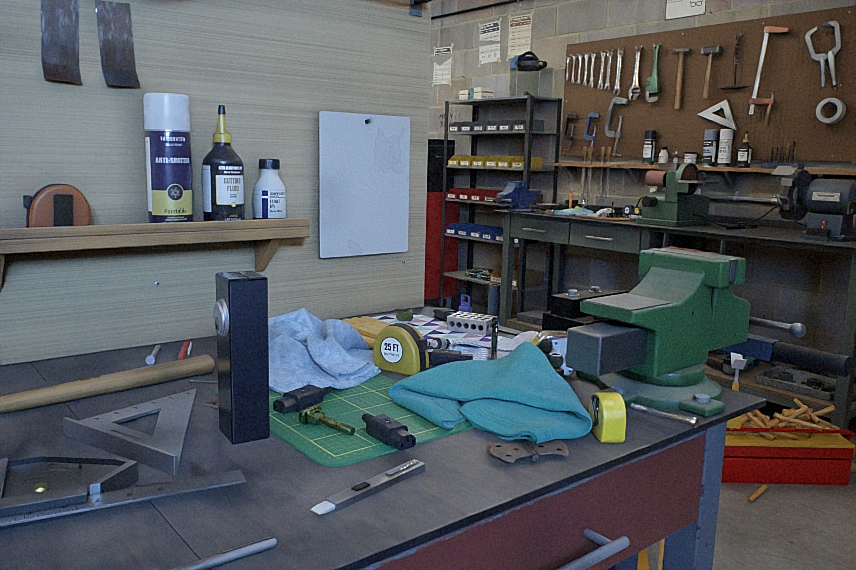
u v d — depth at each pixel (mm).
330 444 763
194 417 838
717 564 2196
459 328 1273
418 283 1472
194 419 832
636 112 4272
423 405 845
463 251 5627
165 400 872
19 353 1025
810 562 2221
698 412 885
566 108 4678
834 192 3058
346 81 1296
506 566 713
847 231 3109
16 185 992
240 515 614
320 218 1283
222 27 1140
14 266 1005
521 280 4741
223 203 1109
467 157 5163
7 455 722
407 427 770
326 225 1293
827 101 3381
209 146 1155
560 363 974
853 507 2590
